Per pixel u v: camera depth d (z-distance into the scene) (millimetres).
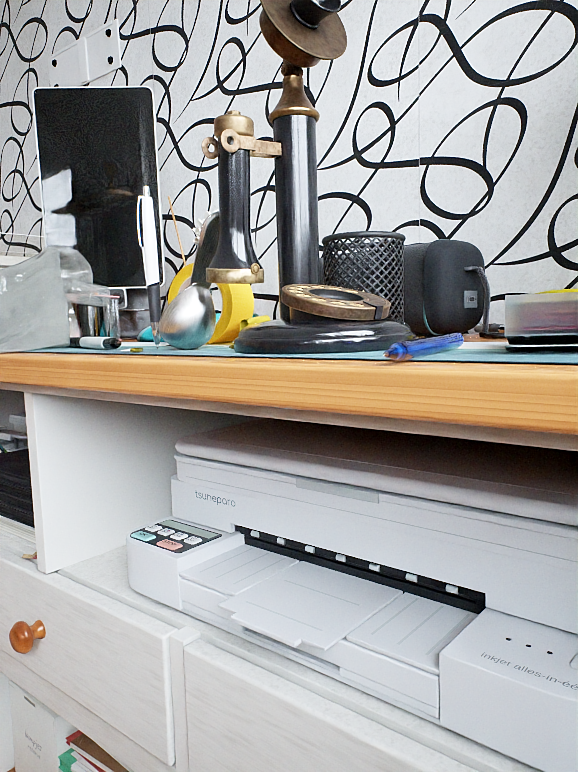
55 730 723
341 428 639
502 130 718
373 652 392
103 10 1170
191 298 500
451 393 285
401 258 572
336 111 862
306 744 401
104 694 560
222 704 452
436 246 621
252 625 423
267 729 424
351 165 855
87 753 675
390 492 455
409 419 304
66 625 593
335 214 881
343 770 383
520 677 334
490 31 716
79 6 1217
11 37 1391
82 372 489
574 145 671
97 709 571
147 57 1105
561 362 281
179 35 1047
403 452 519
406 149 799
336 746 384
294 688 419
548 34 677
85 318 761
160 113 1100
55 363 514
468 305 634
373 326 419
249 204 465
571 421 253
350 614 432
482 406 276
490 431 302
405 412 302
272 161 946
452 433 316
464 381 281
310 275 492
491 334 581
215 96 1008
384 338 417
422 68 773
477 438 307
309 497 496
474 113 737
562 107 675
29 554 669
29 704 766
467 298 631
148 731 520
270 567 518
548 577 378
